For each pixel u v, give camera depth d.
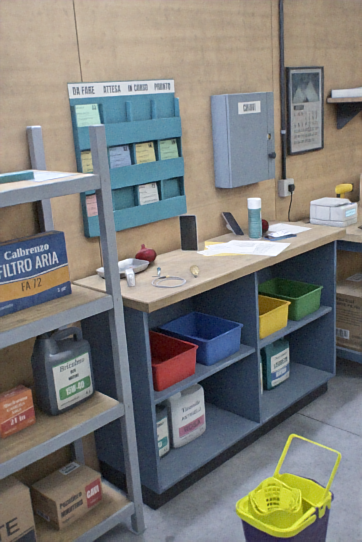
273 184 3.191
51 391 2.019
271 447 2.754
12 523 1.867
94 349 2.384
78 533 2.084
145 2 2.402
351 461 2.614
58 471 2.237
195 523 2.299
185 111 2.651
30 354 2.274
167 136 2.552
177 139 2.629
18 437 1.935
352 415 2.975
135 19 2.380
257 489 2.010
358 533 2.193
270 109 2.908
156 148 2.540
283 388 3.041
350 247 3.077
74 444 2.437
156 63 2.491
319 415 2.995
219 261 2.495
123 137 2.385
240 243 2.758
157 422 2.454
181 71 2.597
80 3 2.192
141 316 2.118
